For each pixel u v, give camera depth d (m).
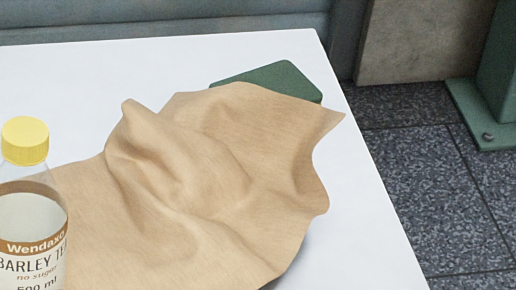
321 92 1.407
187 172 1.280
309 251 1.293
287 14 2.955
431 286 2.645
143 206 1.261
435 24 2.976
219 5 2.878
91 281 1.228
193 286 1.219
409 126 2.968
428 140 2.943
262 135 1.358
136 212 1.273
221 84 1.397
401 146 2.919
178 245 1.242
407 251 1.307
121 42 1.477
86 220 1.273
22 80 1.415
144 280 1.220
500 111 2.968
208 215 1.297
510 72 2.909
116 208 1.299
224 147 1.330
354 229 1.320
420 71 3.055
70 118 1.383
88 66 1.443
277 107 1.350
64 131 1.369
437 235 2.744
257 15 2.938
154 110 1.407
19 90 1.404
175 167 1.280
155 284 1.218
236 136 1.367
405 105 3.015
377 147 2.908
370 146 2.908
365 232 1.319
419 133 2.955
